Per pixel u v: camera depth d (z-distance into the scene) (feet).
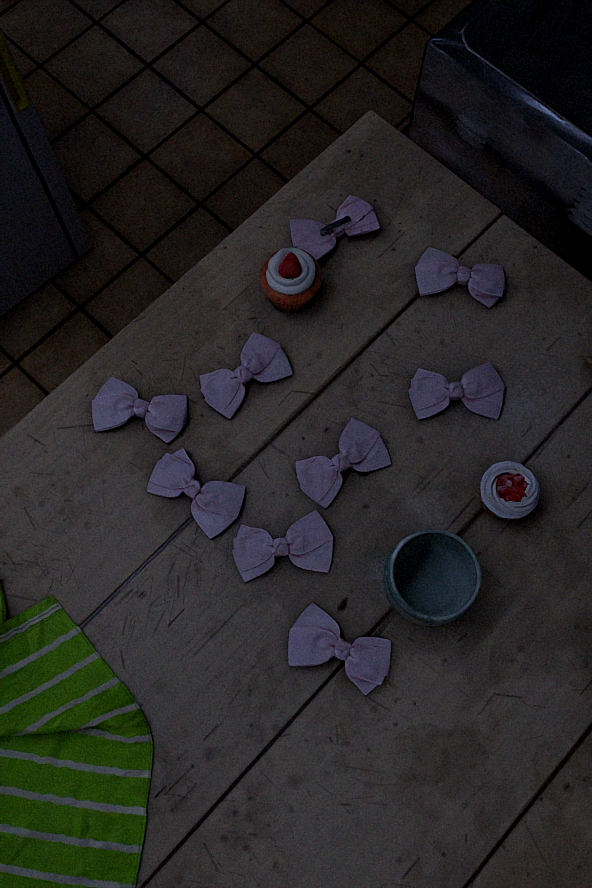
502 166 3.577
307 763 2.860
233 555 3.049
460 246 3.496
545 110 3.271
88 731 2.876
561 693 2.942
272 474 3.178
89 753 2.854
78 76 7.192
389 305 3.407
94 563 3.065
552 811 2.823
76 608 3.014
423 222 3.530
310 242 3.430
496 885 2.753
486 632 3.003
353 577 3.059
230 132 7.037
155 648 2.973
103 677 2.931
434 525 3.123
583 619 3.022
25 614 2.994
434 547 3.029
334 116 7.097
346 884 2.748
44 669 2.935
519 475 3.046
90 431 3.224
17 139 5.204
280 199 3.557
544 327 3.383
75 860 2.753
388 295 3.421
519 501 3.003
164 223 6.755
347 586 3.049
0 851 2.759
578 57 3.730
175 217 6.774
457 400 3.281
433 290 3.381
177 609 3.016
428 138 3.807
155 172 6.904
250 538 3.045
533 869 2.769
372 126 3.678
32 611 3.001
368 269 3.457
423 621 2.801
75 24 7.362
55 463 3.182
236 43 7.322
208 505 3.084
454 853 2.780
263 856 2.770
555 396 3.290
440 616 2.764
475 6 3.426
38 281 6.441
